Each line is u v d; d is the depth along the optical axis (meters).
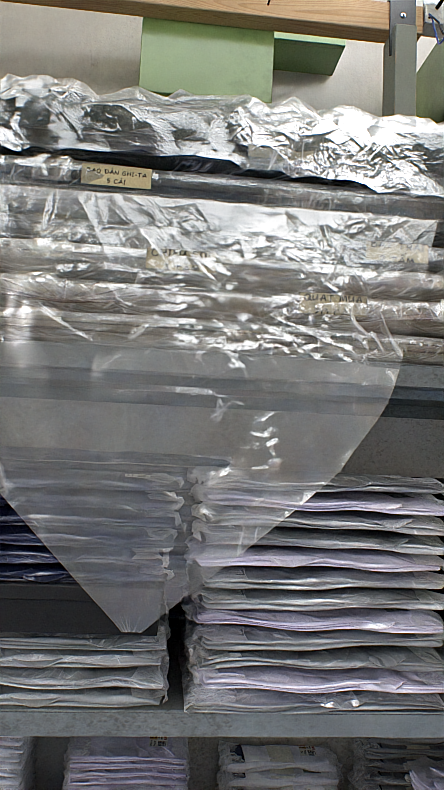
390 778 1.171
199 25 1.180
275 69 1.397
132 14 1.162
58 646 0.776
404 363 0.843
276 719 0.780
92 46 1.364
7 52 1.343
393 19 1.172
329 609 0.792
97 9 1.154
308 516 0.824
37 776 1.207
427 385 0.843
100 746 1.097
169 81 1.163
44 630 0.753
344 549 0.858
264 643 0.785
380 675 0.820
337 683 0.787
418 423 1.352
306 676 0.799
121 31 1.374
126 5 1.140
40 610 0.755
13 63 1.342
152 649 0.783
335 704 0.785
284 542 0.799
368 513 0.869
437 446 1.351
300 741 1.262
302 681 0.788
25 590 0.753
